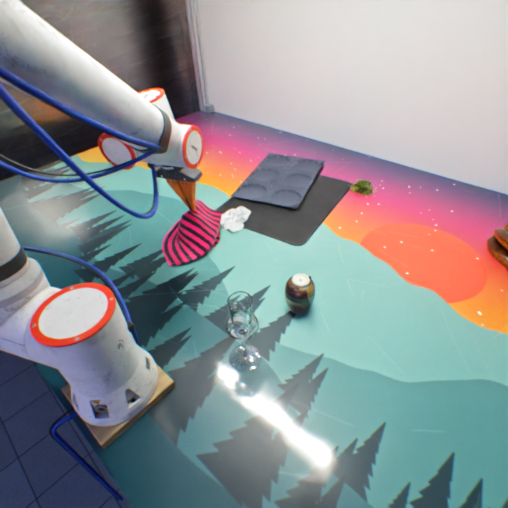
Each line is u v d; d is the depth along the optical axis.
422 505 0.487
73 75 0.370
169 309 0.782
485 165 1.112
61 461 1.345
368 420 0.579
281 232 0.986
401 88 1.163
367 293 0.801
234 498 0.499
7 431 1.441
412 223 1.008
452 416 0.580
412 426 0.569
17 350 0.499
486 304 0.764
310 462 0.532
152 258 0.922
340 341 0.702
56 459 1.351
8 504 1.246
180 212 1.092
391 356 0.671
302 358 0.674
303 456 0.539
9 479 1.306
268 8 1.339
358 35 1.169
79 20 1.500
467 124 1.087
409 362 0.660
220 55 1.622
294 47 1.349
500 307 0.756
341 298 0.792
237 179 1.248
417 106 1.158
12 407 1.520
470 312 0.748
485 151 1.092
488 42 0.956
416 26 1.047
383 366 0.655
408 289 0.806
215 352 0.691
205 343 0.709
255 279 0.849
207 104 1.833
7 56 0.311
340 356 0.675
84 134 1.720
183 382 0.643
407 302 0.776
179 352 0.694
